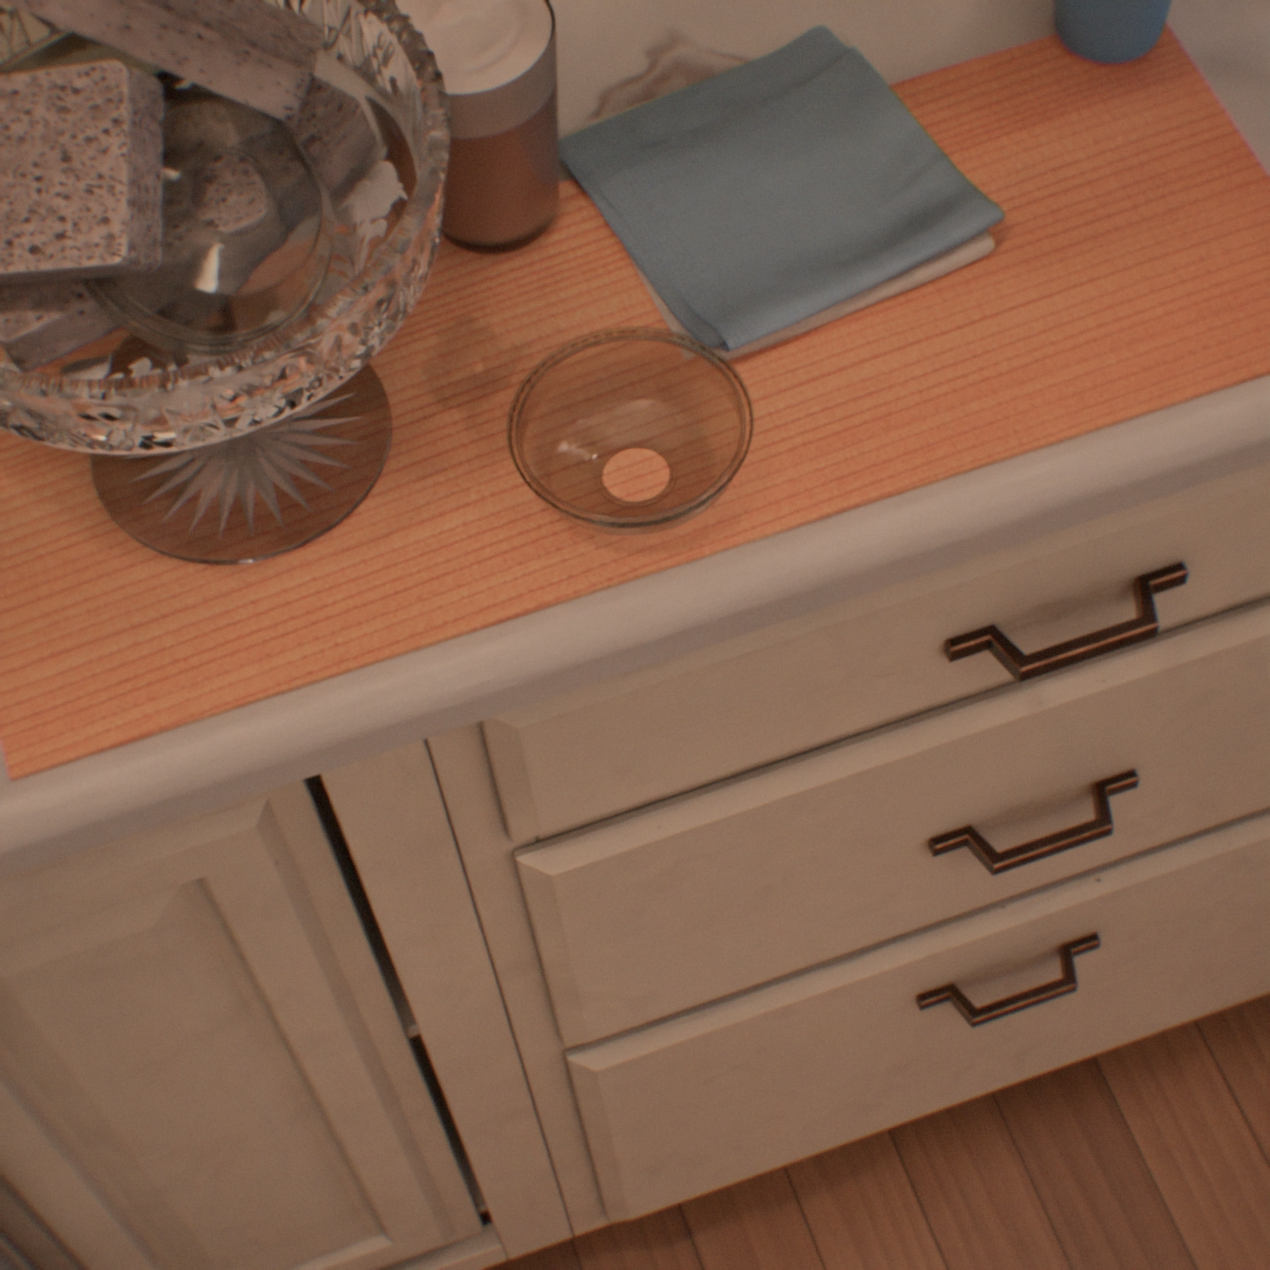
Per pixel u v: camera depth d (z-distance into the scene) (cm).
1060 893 143.2
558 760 108.5
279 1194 144.7
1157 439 101.4
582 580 98.9
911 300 105.5
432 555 100.1
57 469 103.7
